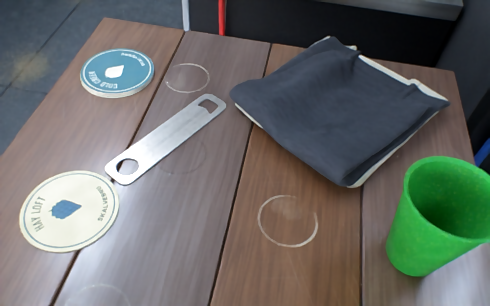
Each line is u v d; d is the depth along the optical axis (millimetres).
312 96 526
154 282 386
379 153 475
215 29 1055
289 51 628
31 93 1891
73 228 417
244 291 385
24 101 1856
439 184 379
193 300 377
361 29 975
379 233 431
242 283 389
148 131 509
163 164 477
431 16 907
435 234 322
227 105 545
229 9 1005
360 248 420
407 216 343
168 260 401
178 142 497
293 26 1005
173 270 395
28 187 449
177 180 463
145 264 397
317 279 395
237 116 533
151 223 427
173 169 473
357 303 382
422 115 519
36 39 2155
